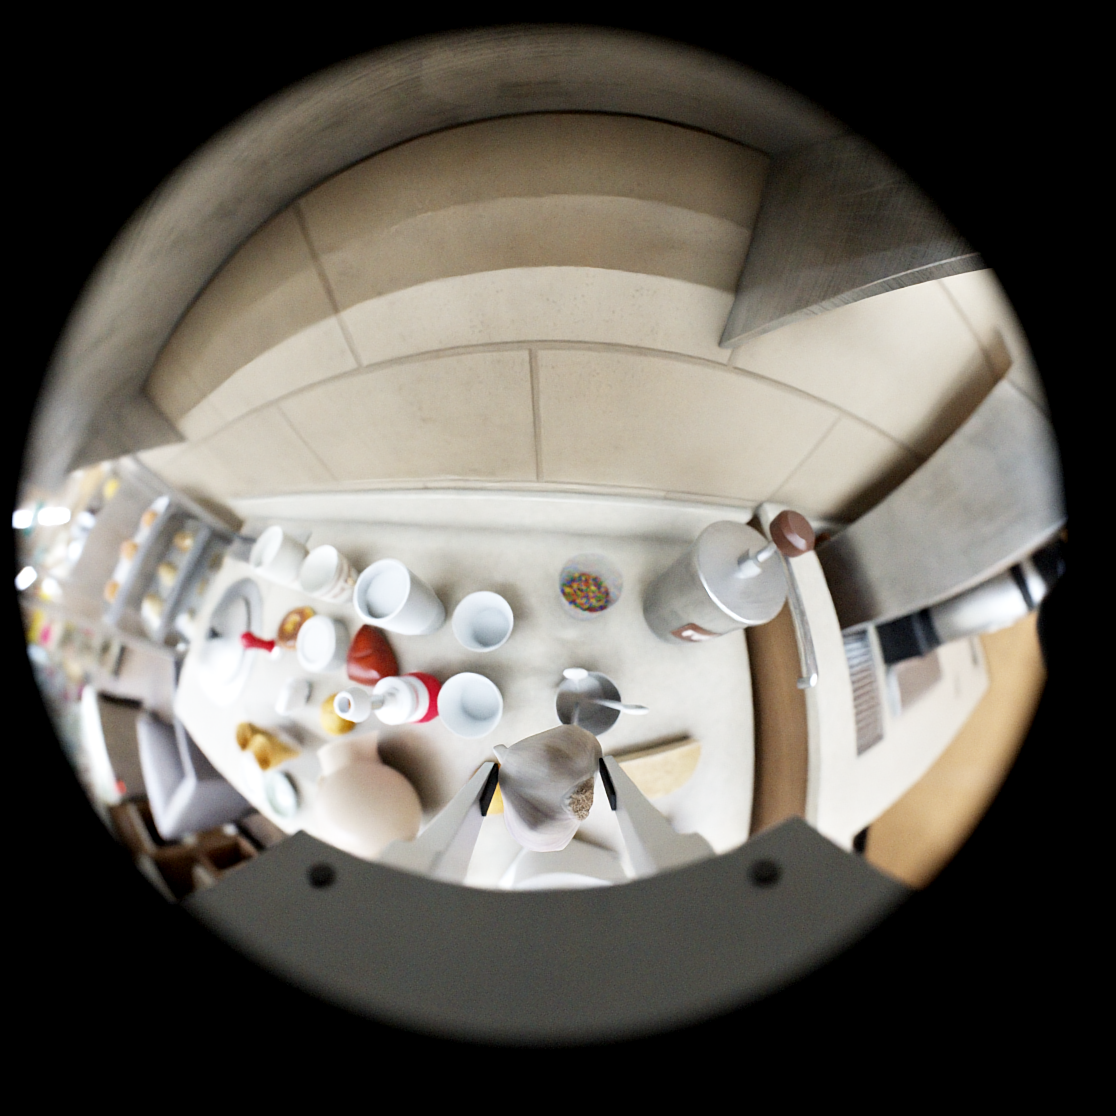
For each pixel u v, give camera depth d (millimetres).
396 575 292
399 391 240
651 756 236
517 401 253
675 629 290
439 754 265
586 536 452
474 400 254
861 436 177
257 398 212
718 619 211
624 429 271
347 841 102
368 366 207
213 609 357
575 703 296
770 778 190
